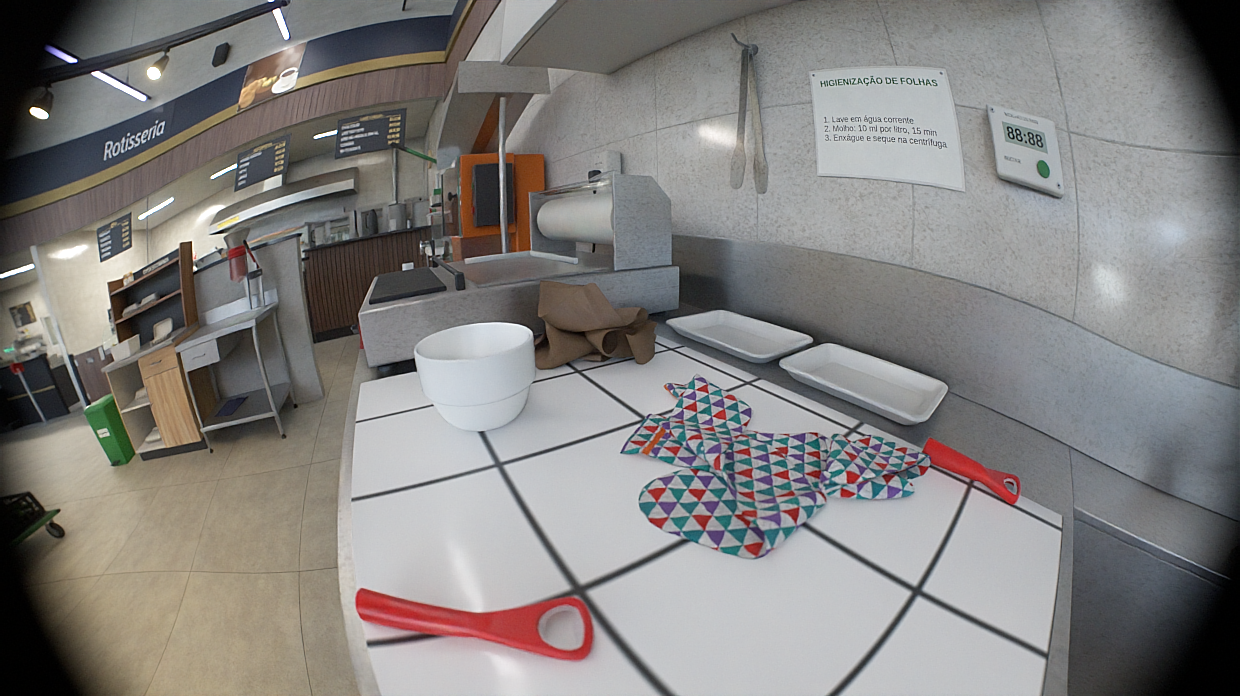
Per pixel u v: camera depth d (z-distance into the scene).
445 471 0.299
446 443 0.341
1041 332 0.250
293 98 2.491
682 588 0.195
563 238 0.938
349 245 3.638
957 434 0.306
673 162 0.823
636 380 0.478
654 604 0.185
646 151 0.893
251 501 1.139
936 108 0.317
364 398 0.422
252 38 1.471
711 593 0.189
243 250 1.494
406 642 0.139
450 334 0.406
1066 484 0.149
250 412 1.623
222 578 0.584
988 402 0.339
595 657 0.150
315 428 1.939
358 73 2.915
